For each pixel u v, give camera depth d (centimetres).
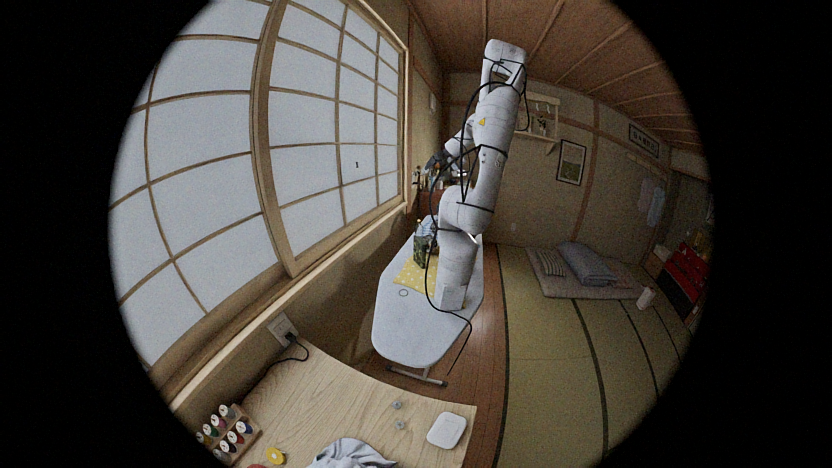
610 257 166.5
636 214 122.4
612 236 156.3
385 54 61.8
